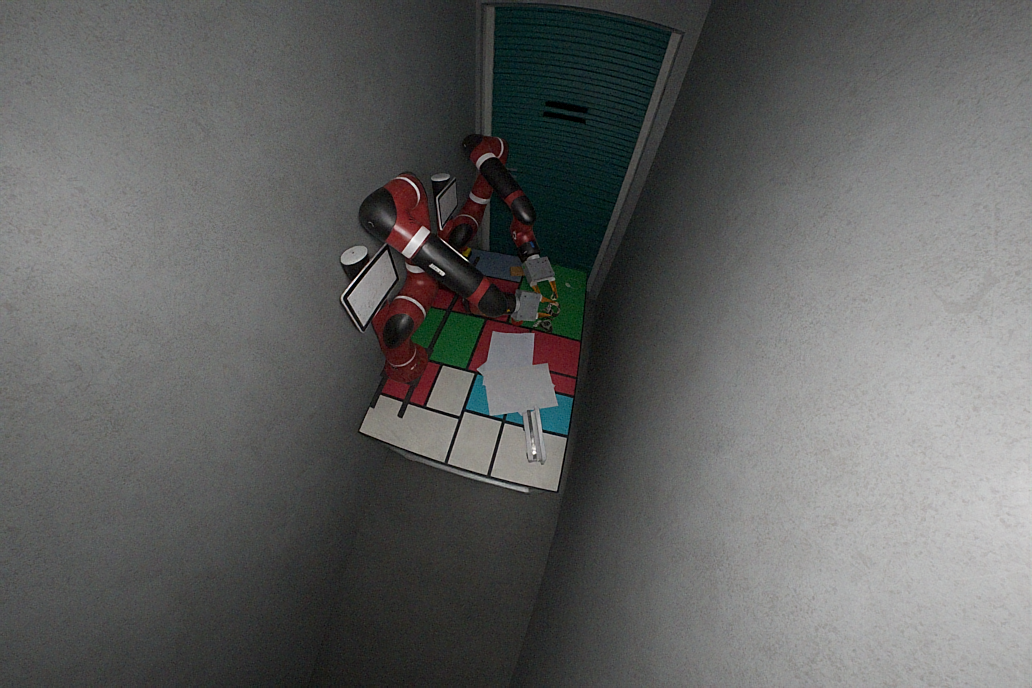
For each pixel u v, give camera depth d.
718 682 0.175
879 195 0.130
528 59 0.944
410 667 0.925
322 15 0.261
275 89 0.297
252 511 0.572
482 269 1.500
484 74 1.047
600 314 2.084
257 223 0.436
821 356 0.233
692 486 0.471
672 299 0.819
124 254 0.177
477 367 1.166
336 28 0.312
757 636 0.172
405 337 0.838
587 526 0.997
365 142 0.652
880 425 0.135
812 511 0.189
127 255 0.183
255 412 0.581
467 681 0.915
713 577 0.301
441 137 1.057
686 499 0.474
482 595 1.222
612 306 1.727
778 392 0.309
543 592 1.162
